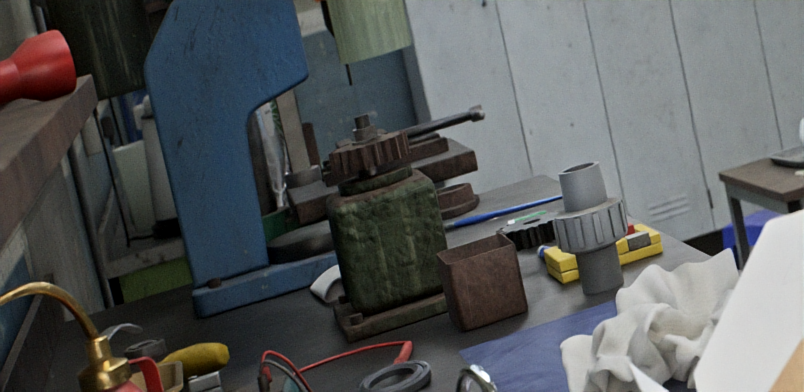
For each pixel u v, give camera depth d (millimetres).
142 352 2294
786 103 7232
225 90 2493
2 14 3195
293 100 2538
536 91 6990
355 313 2146
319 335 2169
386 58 7299
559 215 1992
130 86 3225
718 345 1169
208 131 2492
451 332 1996
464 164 3297
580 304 1960
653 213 7139
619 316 1565
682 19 7102
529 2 6954
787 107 7234
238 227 2513
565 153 7038
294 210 3290
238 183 2508
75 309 1548
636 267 2065
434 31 6878
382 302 2105
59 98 1539
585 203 1976
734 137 7193
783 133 7240
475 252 2060
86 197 3870
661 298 1604
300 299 2429
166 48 2470
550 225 2356
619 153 7088
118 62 3214
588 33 7019
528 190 2805
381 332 2082
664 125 7121
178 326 2476
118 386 1567
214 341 2306
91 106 1796
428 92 6892
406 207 2101
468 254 2058
